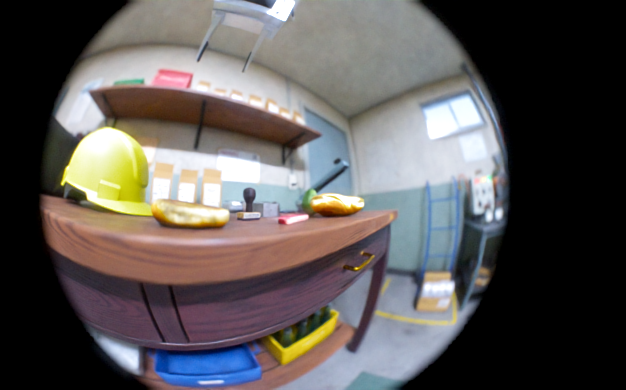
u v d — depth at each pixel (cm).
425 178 96.9
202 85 57.2
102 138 10.4
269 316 13.8
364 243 29.3
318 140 144.1
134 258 5.9
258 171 96.3
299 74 124.2
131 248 5.9
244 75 100.2
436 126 79.8
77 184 6.0
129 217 12.5
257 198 93.7
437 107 71.2
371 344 33.5
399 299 64.9
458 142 51.9
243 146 92.9
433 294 34.9
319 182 78.8
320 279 19.4
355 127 185.8
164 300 8.2
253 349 36.8
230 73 92.8
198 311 9.7
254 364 24.5
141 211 16.8
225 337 10.1
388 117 136.0
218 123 77.0
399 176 127.8
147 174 21.6
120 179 13.9
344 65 100.7
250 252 11.0
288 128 85.4
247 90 100.0
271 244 12.1
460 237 44.7
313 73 120.5
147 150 58.0
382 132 146.9
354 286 114.0
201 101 55.6
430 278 51.4
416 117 99.5
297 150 119.9
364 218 24.8
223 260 9.7
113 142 12.6
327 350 32.7
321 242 15.7
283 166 109.1
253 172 94.2
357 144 183.8
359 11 33.0
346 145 181.4
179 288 9.4
